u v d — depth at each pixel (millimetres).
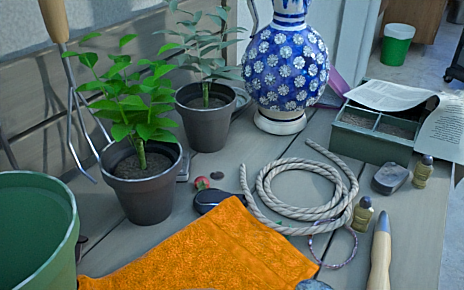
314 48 587
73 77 501
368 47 2033
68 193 329
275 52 579
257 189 541
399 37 3056
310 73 583
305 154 624
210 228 460
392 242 468
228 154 624
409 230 484
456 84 2920
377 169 591
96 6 618
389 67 3201
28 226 373
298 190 549
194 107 611
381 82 720
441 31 4040
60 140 551
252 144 649
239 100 766
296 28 585
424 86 2887
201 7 771
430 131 581
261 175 564
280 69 577
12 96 468
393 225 491
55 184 347
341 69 2132
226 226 468
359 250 457
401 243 466
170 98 405
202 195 510
